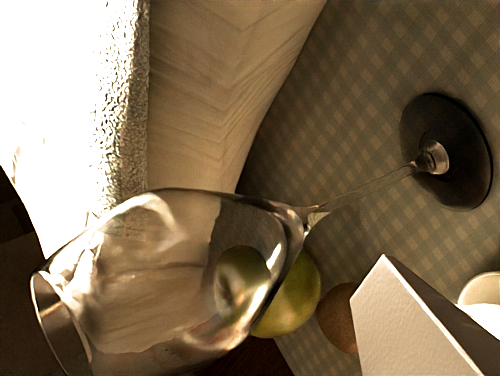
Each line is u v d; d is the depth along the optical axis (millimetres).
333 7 570
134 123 528
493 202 518
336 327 628
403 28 523
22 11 632
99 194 592
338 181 641
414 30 517
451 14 488
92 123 550
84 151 578
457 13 485
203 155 568
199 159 575
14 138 806
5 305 2471
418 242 590
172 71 511
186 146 565
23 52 652
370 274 122
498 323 466
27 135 777
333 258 686
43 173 773
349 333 626
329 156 638
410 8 512
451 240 562
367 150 595
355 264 663
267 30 494
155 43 500
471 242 546
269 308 671
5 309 2466
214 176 588
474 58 487
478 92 494
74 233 736
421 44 517
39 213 821
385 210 603
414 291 112
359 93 578
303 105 639
